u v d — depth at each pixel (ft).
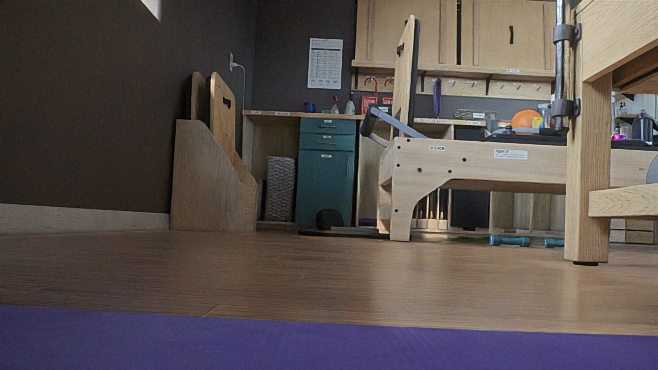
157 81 7.277
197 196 7.992
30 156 4.312
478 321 1.264
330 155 13.621
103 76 5.593
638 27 3.127
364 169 14.966
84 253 2.700
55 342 0.721
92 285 1.545
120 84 6.045
